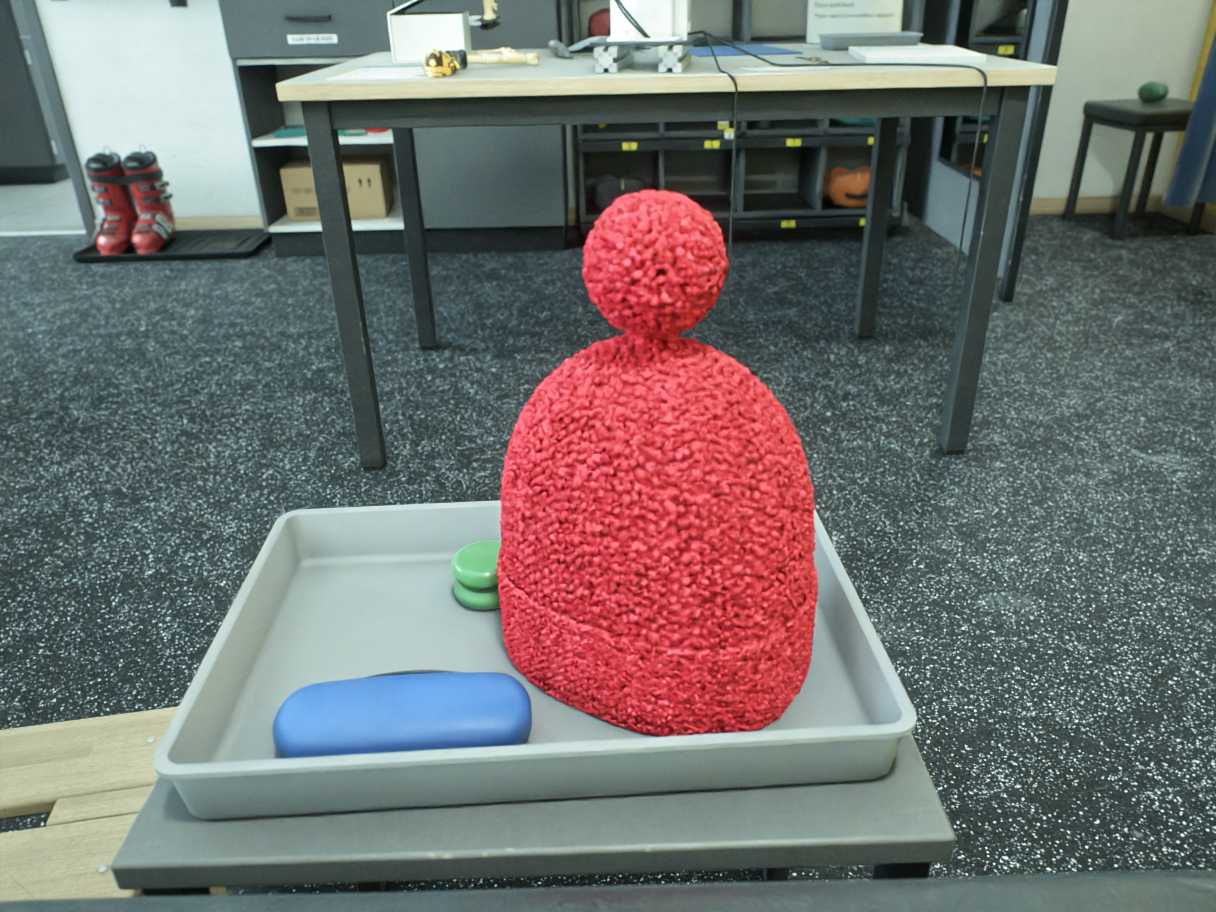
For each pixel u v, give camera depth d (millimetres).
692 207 522
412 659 660
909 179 3584
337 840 525
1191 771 1129
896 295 2856
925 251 3313
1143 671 1293
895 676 567
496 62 1710
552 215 3307
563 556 566
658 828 529
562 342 2532
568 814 539
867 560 1553
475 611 710
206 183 3664
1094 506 1698
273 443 1997
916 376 2270
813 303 2800
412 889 1000
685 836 524
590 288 532
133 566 1576
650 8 1573
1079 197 3765
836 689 624
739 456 528
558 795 543
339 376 2337
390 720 553
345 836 528
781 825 529
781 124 3383
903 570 1525
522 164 3222
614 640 563
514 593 610
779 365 2351
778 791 552
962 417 1850
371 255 3400
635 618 553
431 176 3233
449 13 2076
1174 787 1107
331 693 571
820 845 520
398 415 2116
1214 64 2569
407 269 3221
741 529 527
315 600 726
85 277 3203
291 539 755
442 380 2301
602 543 545
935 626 1391
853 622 626
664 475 523
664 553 530
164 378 2346
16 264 3375
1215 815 1070
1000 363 2337
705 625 544
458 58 1661
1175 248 3289
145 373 2380
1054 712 1224
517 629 626
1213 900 420
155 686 1302
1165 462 1846
